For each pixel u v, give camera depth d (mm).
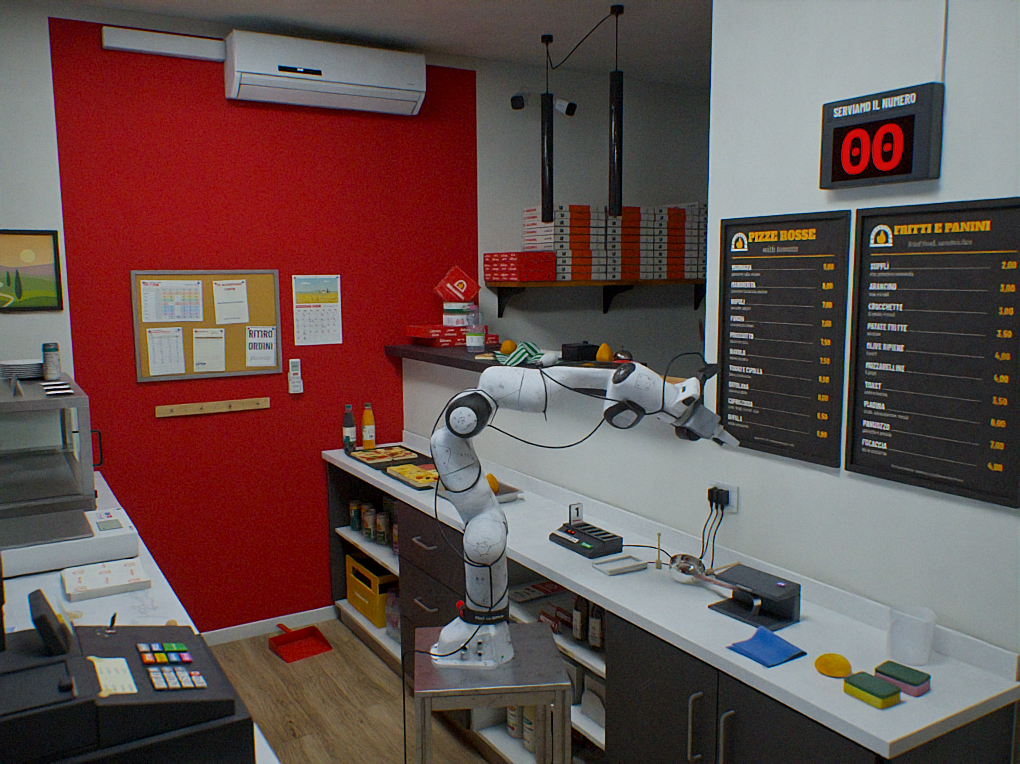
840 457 2255
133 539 2648
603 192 5126
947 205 1939
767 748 1913
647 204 5304
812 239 2271
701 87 5404
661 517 2882
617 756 2395
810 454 2328
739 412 2537
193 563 4136
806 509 2362
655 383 2107
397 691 3742
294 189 4189
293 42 3909
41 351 3710
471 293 4465
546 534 2948
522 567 3215
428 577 3375
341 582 4464
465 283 4452
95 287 3790
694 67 4868
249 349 4150
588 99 5000
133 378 3910
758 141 2410
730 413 2568
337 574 4447
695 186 5485
